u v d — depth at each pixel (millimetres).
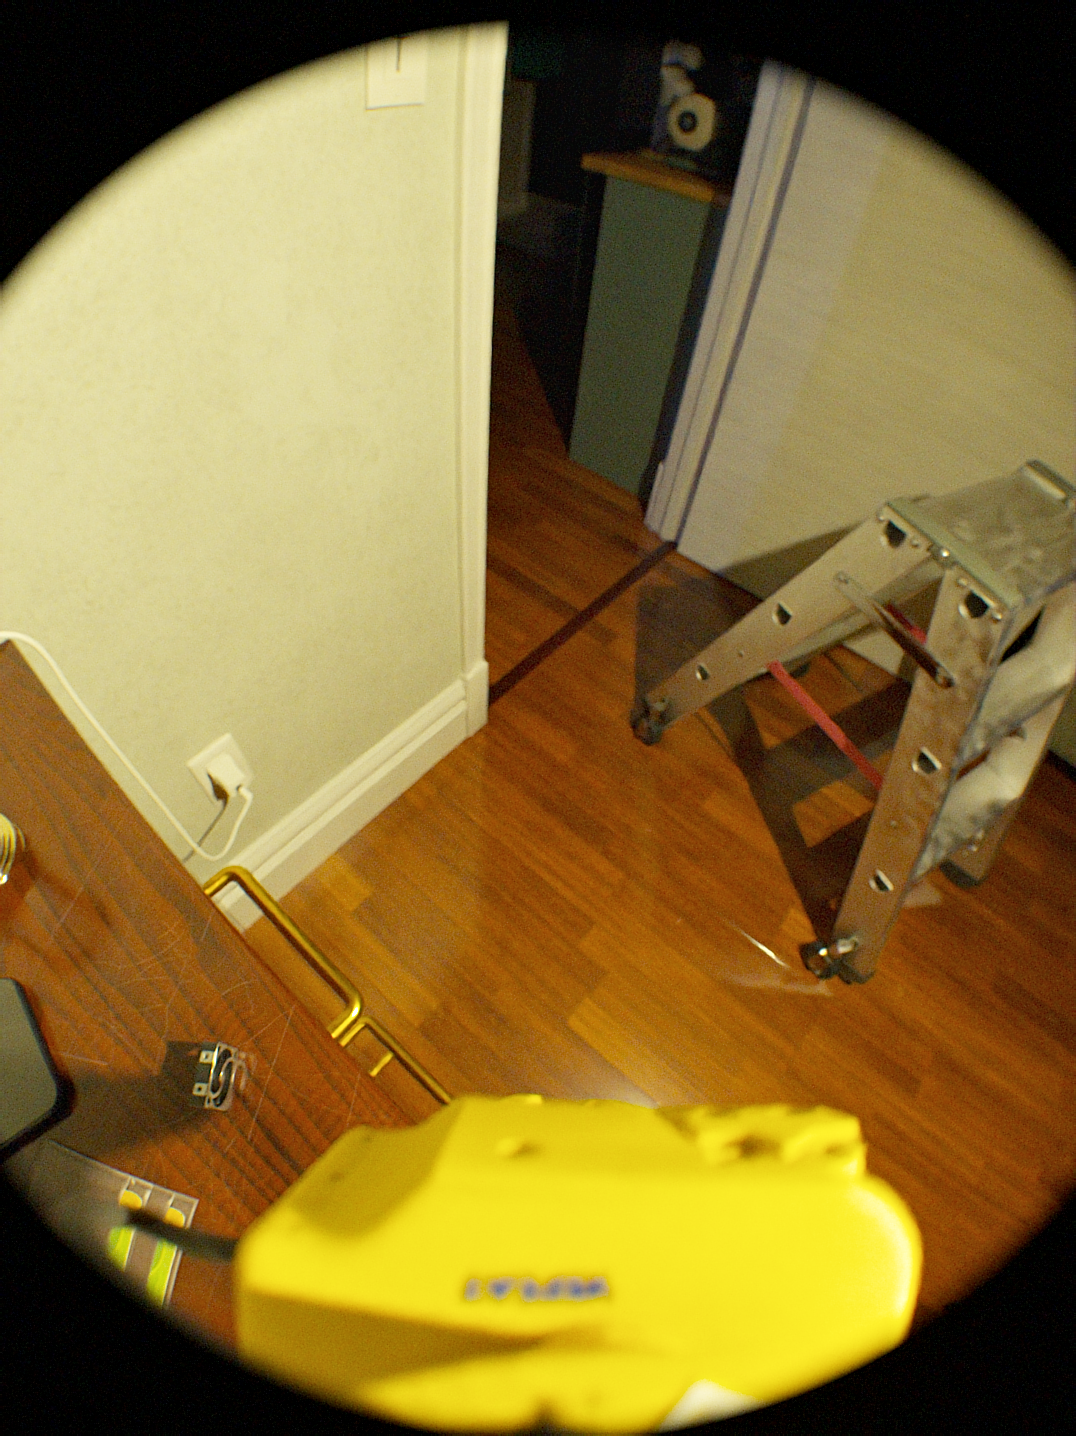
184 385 508
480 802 1303
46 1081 226
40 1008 251
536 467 2058
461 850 1236
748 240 1223
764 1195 50
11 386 392
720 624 1696
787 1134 63
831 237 1097
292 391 599
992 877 1312
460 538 964
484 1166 53
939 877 1301
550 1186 51
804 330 1249
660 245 1466
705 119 1244
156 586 604
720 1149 63
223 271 471
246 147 413
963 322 1049
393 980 1079
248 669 777
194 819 851
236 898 1016
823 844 1324
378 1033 531
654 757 1414
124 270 408
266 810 981
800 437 1408
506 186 3468
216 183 417
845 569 833
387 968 1090
